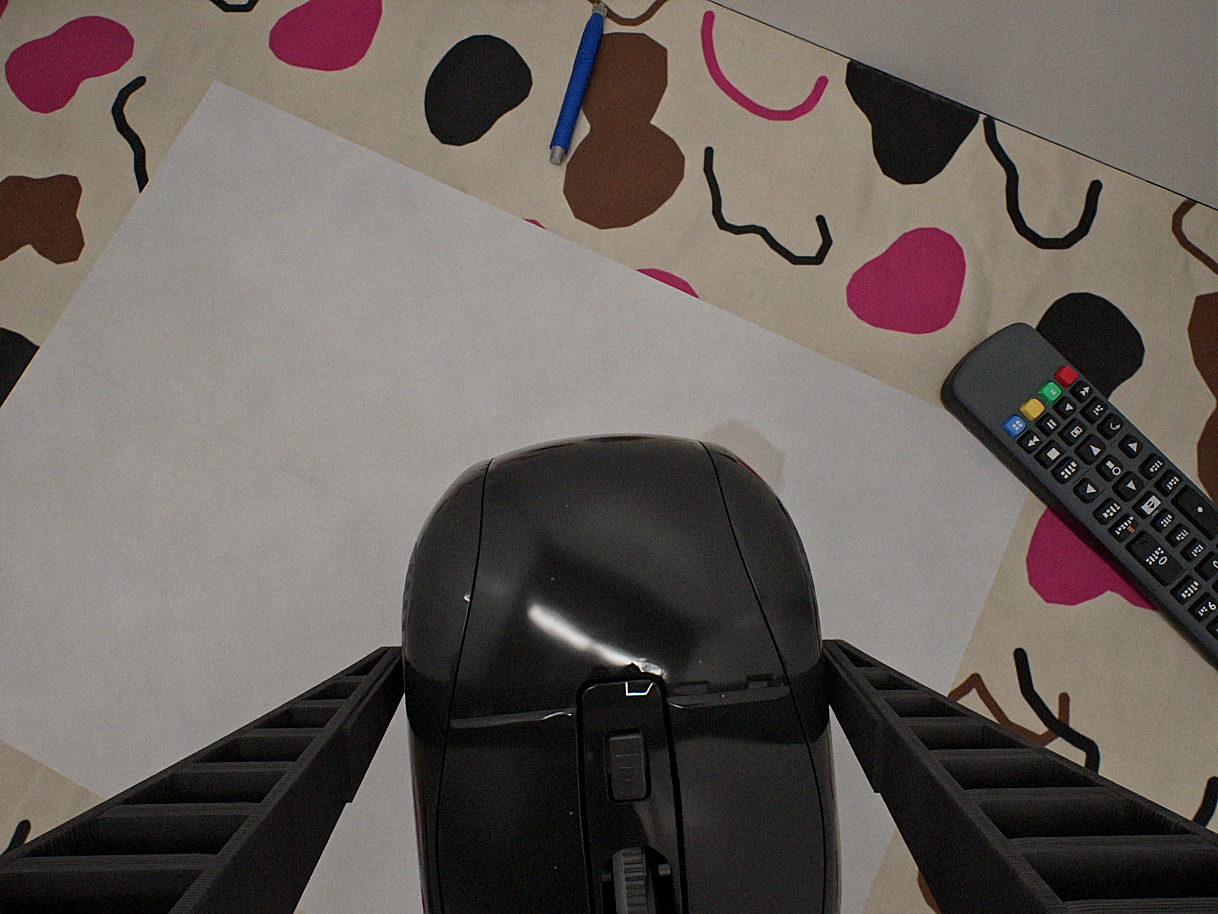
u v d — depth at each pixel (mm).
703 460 132
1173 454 333
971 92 356
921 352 343
